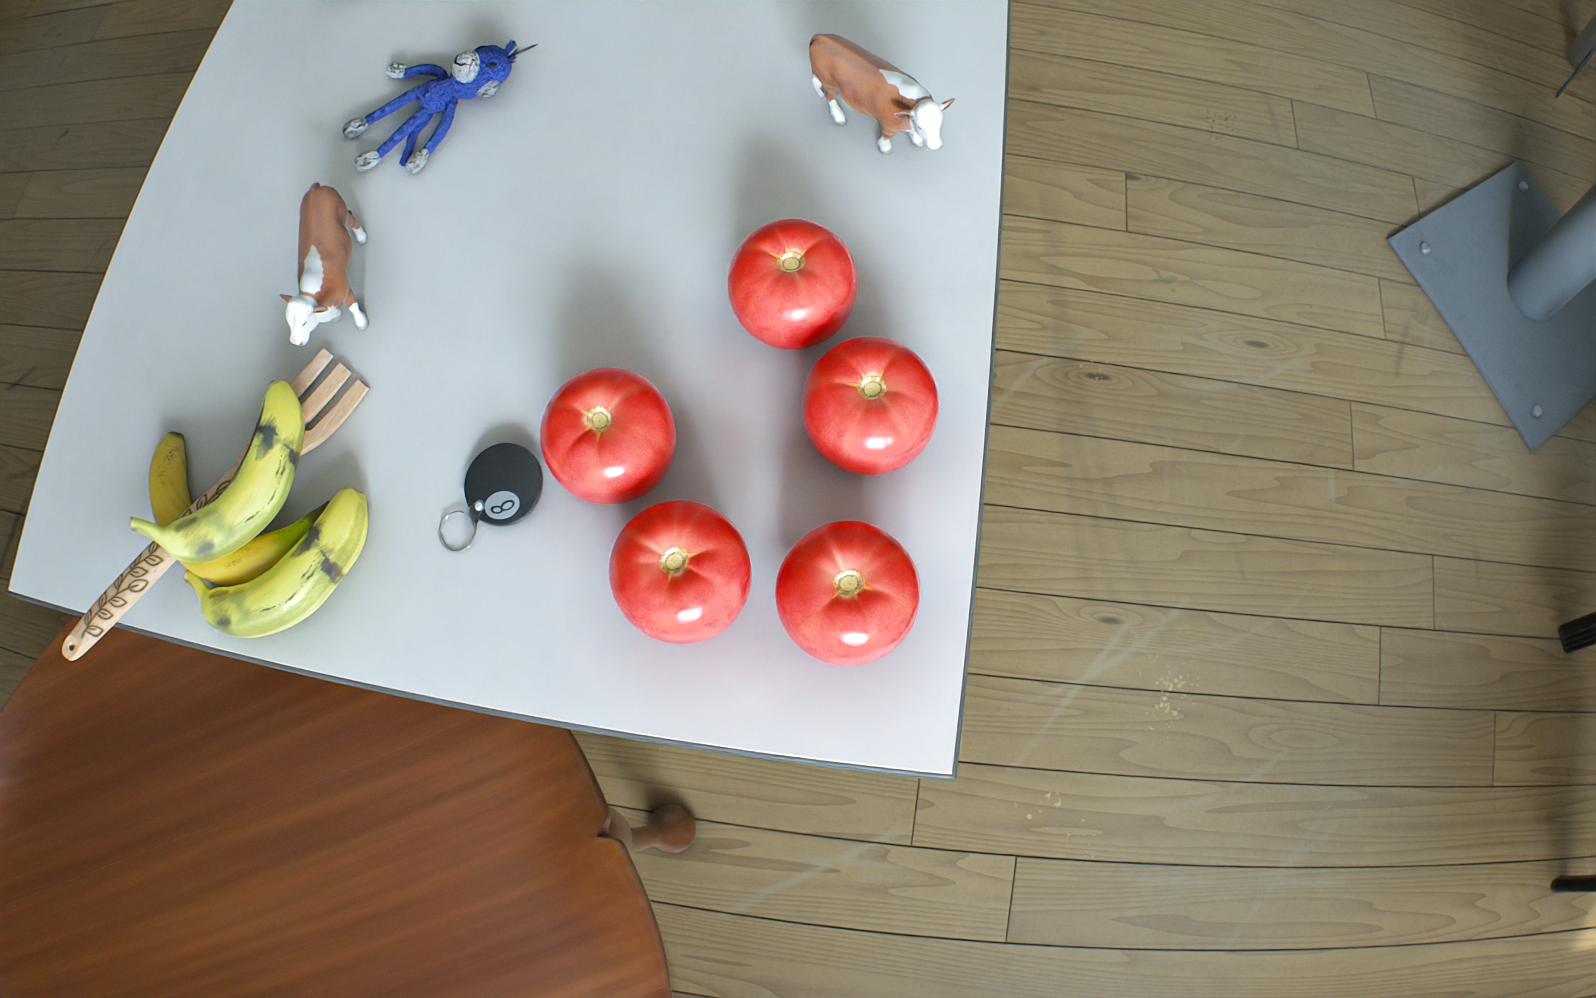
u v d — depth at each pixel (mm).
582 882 838
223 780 868
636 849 1168
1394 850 1284
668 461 660
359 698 897
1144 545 1441
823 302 667
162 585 676
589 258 756
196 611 670
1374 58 1748
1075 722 1363
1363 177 1651
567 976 817
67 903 818
